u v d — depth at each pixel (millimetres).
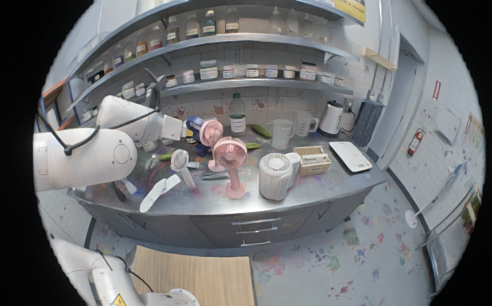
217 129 480
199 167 598
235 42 574
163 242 795
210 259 354
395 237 903
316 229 924
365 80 774
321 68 719
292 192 506
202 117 841
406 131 1249
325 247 1029
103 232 774
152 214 402
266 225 655
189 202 453
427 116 837
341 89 633
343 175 572
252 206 458
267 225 657
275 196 458
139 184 487
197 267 324
